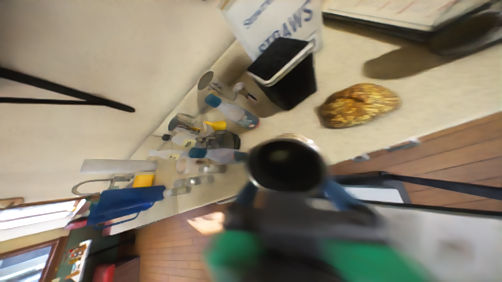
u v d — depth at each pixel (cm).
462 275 11.9
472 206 58.6
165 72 41.6
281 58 20.1
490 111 15.1
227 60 40.7
